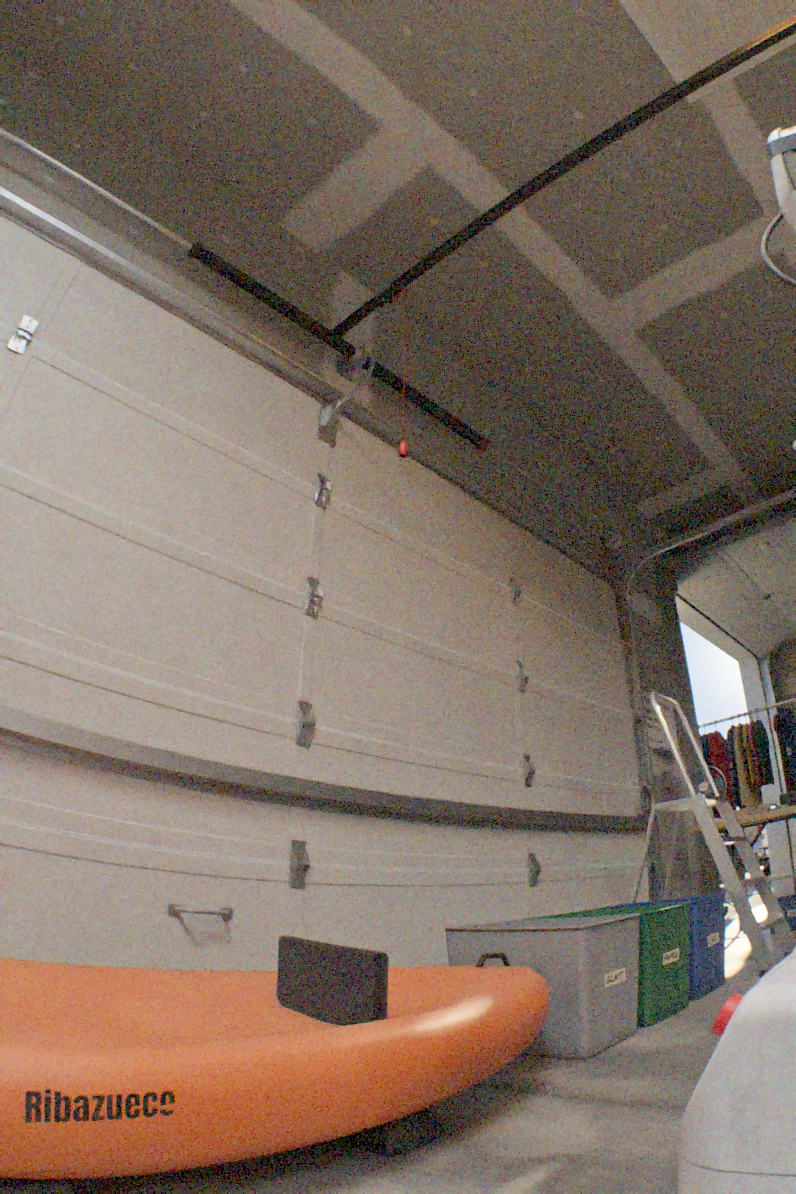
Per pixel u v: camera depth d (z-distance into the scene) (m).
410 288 3.457
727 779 4.442
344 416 2.774
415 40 2.242
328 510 2.485
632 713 3.758
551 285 3.431
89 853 1.353
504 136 2.652
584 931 1.369
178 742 1.672
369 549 2.577
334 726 2.105
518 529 3.540
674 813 3.908
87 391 1.847
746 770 4.241
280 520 2.281
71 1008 0.779
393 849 2.074
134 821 1.481
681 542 4.058
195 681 1.787
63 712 1.458
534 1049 1.299
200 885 1.535
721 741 4.593
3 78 1.973
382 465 2.845
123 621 1.688
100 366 1.910
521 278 3.394
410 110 2.539
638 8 2.051
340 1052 0.673
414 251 3.240
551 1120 0.854
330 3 2.081
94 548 1.698
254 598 2.068
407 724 2.364
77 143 2.198
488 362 3.960
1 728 1.284
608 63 2.300
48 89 2.152
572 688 3.345
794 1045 0.294
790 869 5.586
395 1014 0.934
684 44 2.175
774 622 6.261
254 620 2.035
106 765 1.484
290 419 2.512
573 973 1.330
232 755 1.783
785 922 2.190
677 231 3.067
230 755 1.778
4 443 1.578
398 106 2.520
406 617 2.589
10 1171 0.369
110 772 1.490
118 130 2.407
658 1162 0.628
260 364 2.487
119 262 2.041
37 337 1.756
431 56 2.309
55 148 2.099
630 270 3.315
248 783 1.725
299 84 2.402
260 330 2.665
